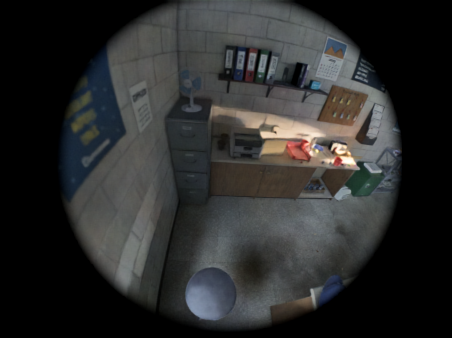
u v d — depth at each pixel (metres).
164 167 1.412
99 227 0.561
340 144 2.111
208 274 1.018
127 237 0.793
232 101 1.834
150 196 1.118
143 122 0.927
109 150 0.622
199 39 1.398
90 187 0.517
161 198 1.369
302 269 1.609
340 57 1.486
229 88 1.734
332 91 1.741
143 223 1.001
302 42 1.420
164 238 1.479
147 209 1.068
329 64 1.547
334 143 2.114
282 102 1.855
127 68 0.682
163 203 1.431
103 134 0.574
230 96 1.794
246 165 1.850
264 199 2.369
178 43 1.410
